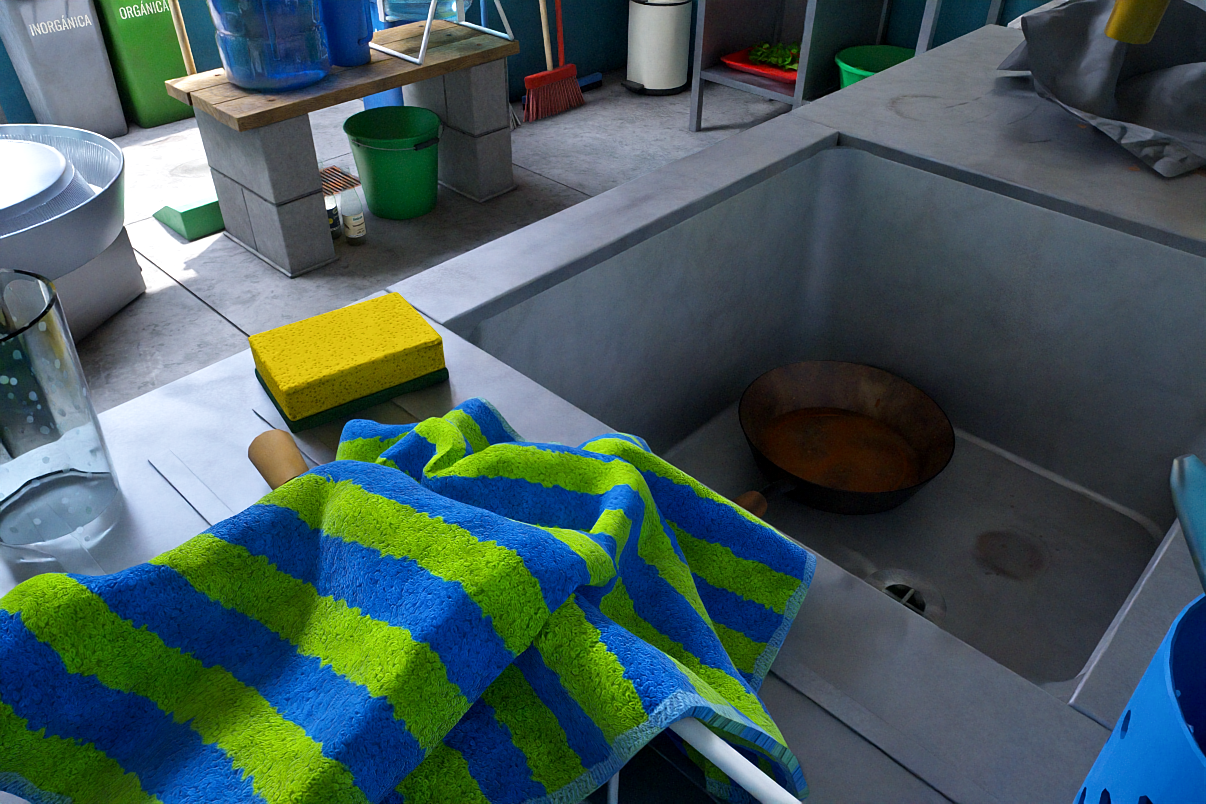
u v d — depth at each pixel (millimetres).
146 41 3088
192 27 3472
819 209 880
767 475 829
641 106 3461
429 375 517
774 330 931
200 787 220
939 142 829
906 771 333
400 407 505
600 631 240
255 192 2311
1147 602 398
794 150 810
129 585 245
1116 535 792
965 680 365
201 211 2537
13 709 228
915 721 350
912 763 334
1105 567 762
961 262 822
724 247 786
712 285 799
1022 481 848
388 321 521
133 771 237
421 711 224
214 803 215
